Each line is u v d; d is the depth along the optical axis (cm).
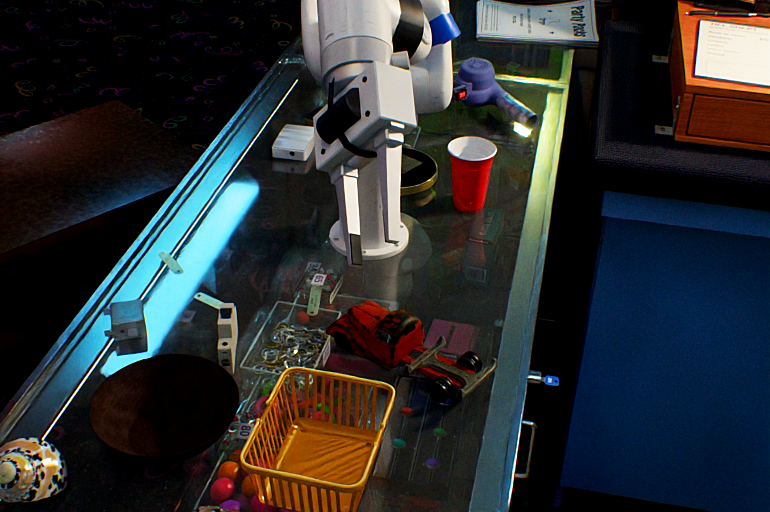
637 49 199.7
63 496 233.1
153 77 435.3
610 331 198.6
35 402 123.2
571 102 230.6
